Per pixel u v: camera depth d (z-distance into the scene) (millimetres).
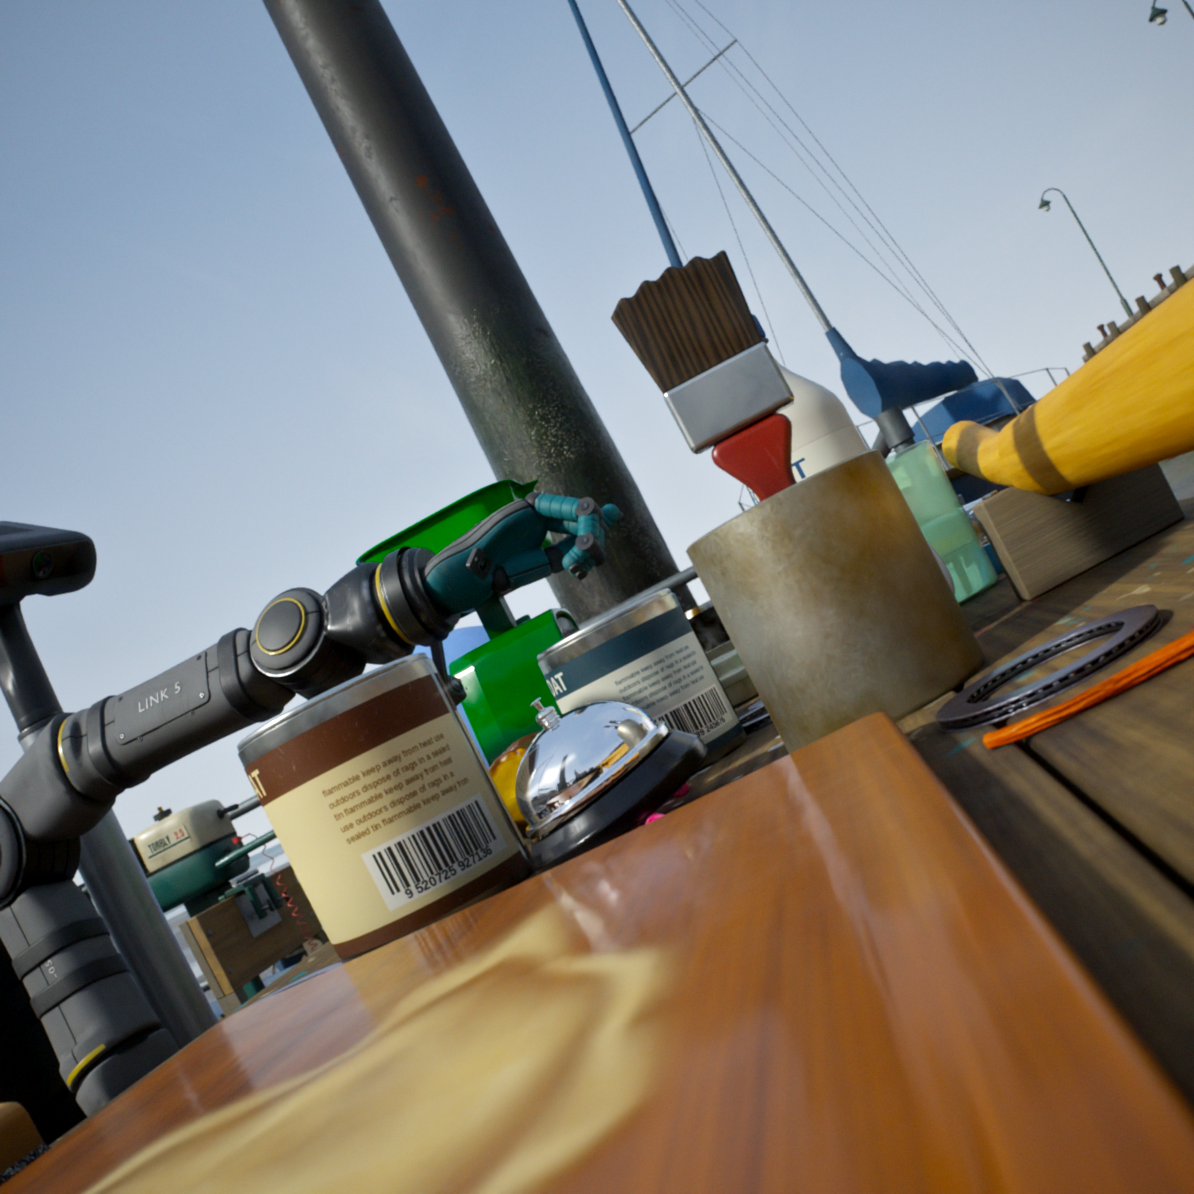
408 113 4111
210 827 3567
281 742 562
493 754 949
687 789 607
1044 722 327
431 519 929
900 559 496
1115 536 639
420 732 576
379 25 4175
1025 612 614
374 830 556
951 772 341
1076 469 538
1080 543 642
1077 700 322
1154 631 376
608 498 4028
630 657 678
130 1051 815
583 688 685
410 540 932
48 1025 822
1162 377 361
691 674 689
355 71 4099
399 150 4080
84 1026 810
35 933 829
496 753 948
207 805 3621
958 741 379
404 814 560
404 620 766
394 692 575
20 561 977
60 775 829
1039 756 326
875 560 491
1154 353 360
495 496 933
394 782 561
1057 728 322
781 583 494
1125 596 484
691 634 707
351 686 566
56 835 842
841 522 490
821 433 755
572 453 4019
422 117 4137
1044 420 549
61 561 1021
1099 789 249
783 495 490
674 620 697
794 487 490
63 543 1022
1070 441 513
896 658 486
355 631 771
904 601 491
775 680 509
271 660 782
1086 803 272
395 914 554
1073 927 182
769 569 495
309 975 576
